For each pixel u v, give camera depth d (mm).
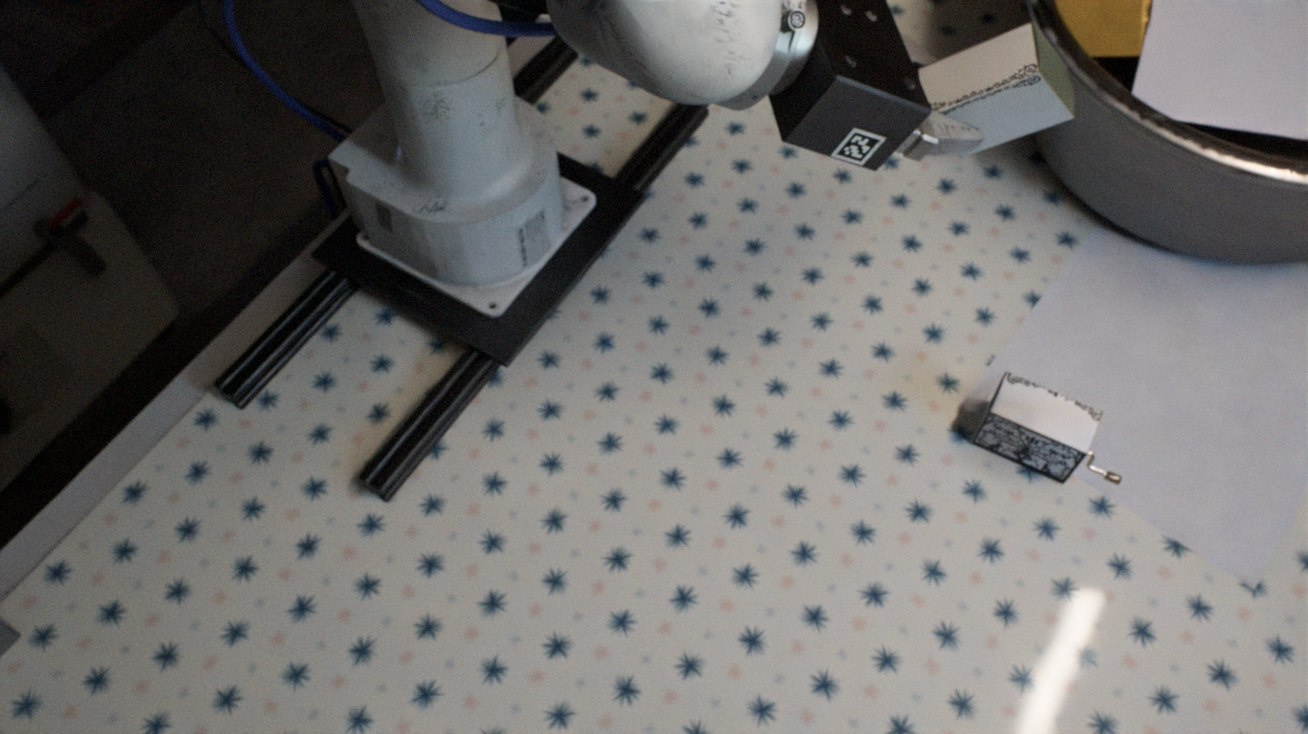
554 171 713
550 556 669
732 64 422
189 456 709
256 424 721
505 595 656
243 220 1750
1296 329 752
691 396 729
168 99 1899
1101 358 741
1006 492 689
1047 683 624
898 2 938
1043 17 722
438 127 637
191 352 1616
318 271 792
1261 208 700
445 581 661
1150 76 747
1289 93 722
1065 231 801
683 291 776
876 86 492
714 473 698
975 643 637
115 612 653
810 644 638
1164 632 640
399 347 753
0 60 1956
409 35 575
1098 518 679
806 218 810
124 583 663
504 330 728
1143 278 777
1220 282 775
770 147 849
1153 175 719
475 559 669
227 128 1860
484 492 693
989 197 819
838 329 757
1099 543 670
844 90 487
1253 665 629
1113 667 629
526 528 679
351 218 781
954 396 727
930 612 648
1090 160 757
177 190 1786
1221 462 698
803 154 845
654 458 704
